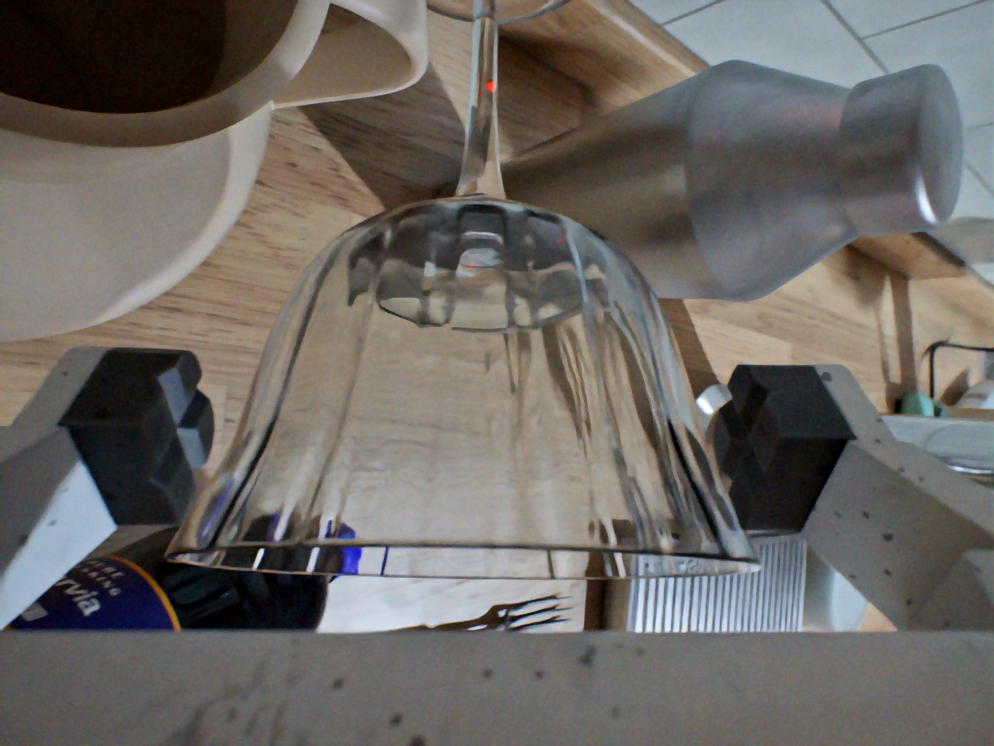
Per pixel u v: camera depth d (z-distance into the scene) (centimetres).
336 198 31.2
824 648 5.3
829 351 69.1
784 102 21.9
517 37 37.3
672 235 23.8
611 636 5.3
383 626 33.8
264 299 29.1
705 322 53.0
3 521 7.5
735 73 23.1
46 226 13.5
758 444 8.9
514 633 5.3
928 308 90.3
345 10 31.2
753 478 9.2
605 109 43.9
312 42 12.3
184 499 9.1
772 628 57.5
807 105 21.6
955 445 40.0
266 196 29.0
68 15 22.2
